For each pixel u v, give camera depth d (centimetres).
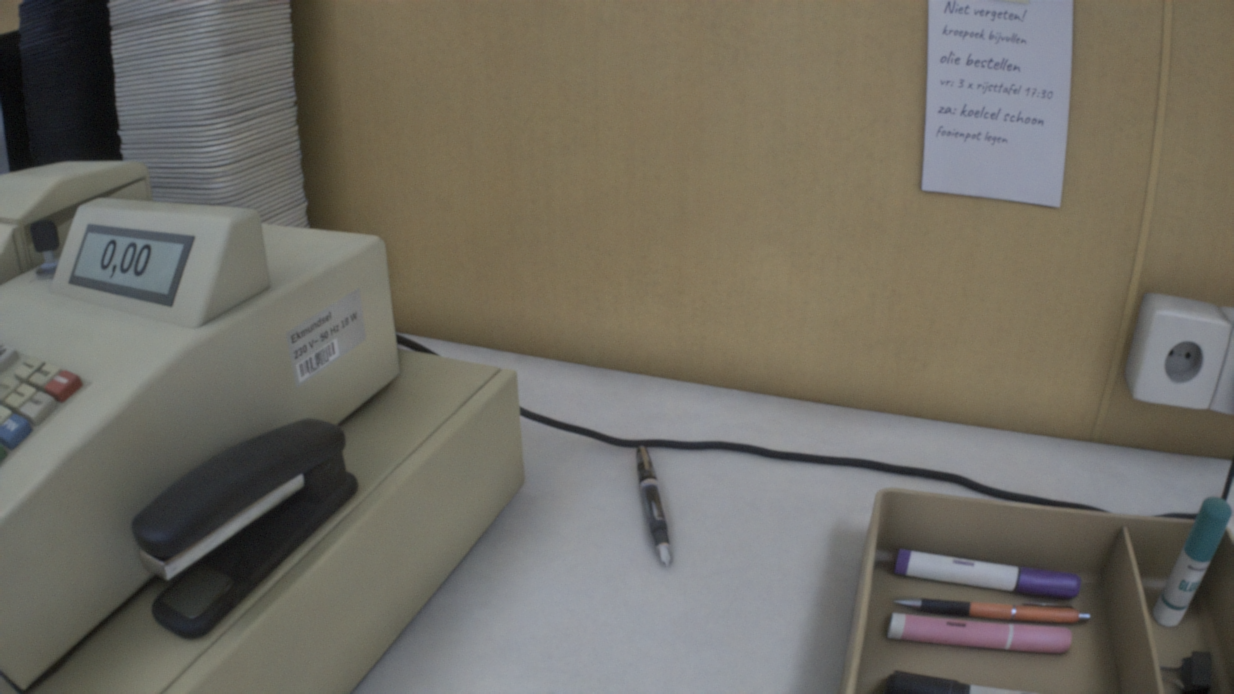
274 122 74.4
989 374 66.1
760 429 68.9
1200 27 47.5
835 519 57.0
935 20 56.4
